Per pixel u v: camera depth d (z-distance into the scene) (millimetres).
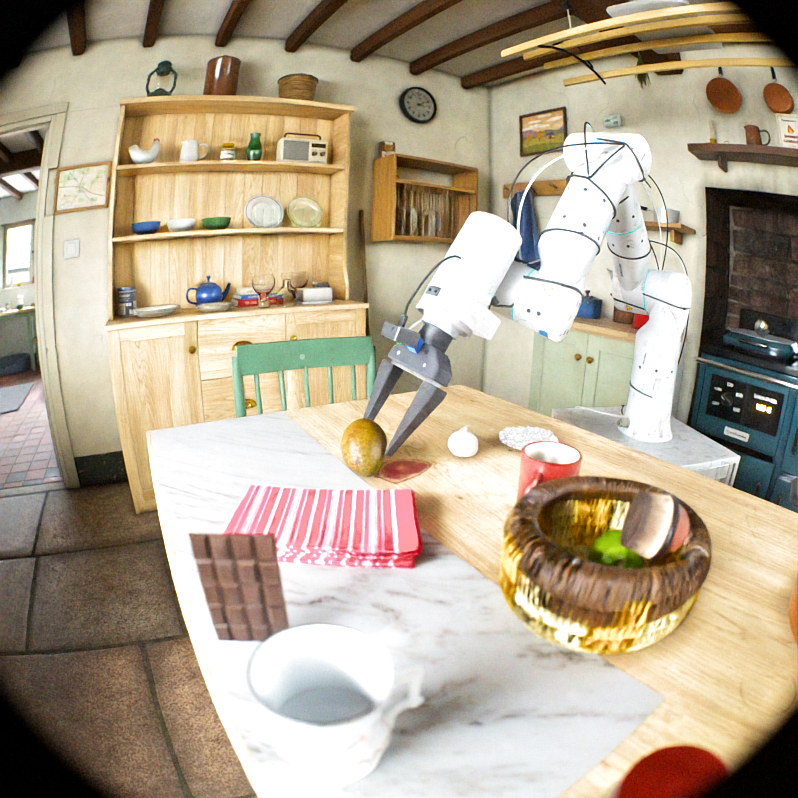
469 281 694
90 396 1985
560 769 224
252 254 2280
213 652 336
